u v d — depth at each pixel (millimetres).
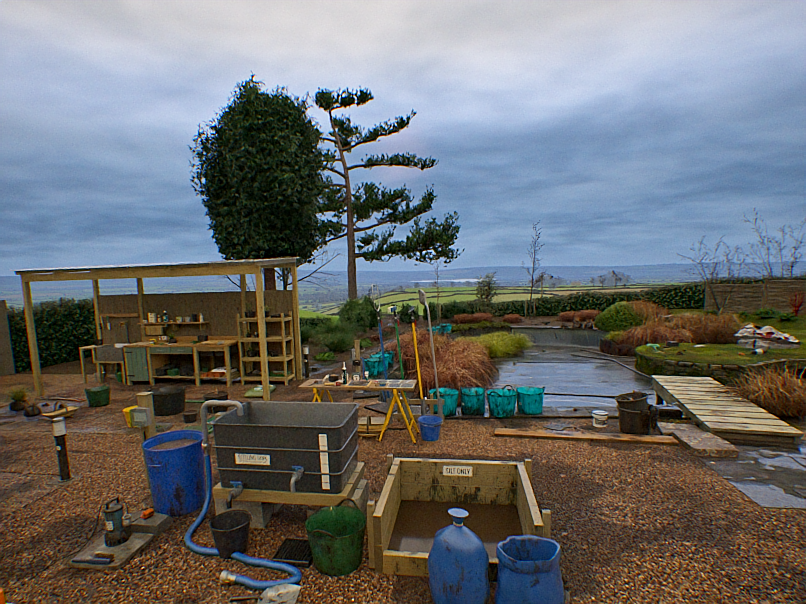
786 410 5998
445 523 3701
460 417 6563
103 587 3098
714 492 4165
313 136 11997
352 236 23471
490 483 3970
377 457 5265
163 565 3321
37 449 5789
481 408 6637
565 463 4931
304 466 3551
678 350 11490
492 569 3038
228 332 9676
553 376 11107
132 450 5674
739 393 6834
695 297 20003
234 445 3622
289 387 8874
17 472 5081
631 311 15047
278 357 9073
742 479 4414
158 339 9925
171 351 9146
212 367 9716
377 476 4758
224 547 3352
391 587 3023
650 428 5921
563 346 16777
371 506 3175
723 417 5855
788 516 3721
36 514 4120
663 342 13584
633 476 4549
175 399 7151
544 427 6089
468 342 12844
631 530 3604
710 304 18022
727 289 17625
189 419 6741
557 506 4017
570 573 3107
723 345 12070
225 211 11629
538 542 2745
